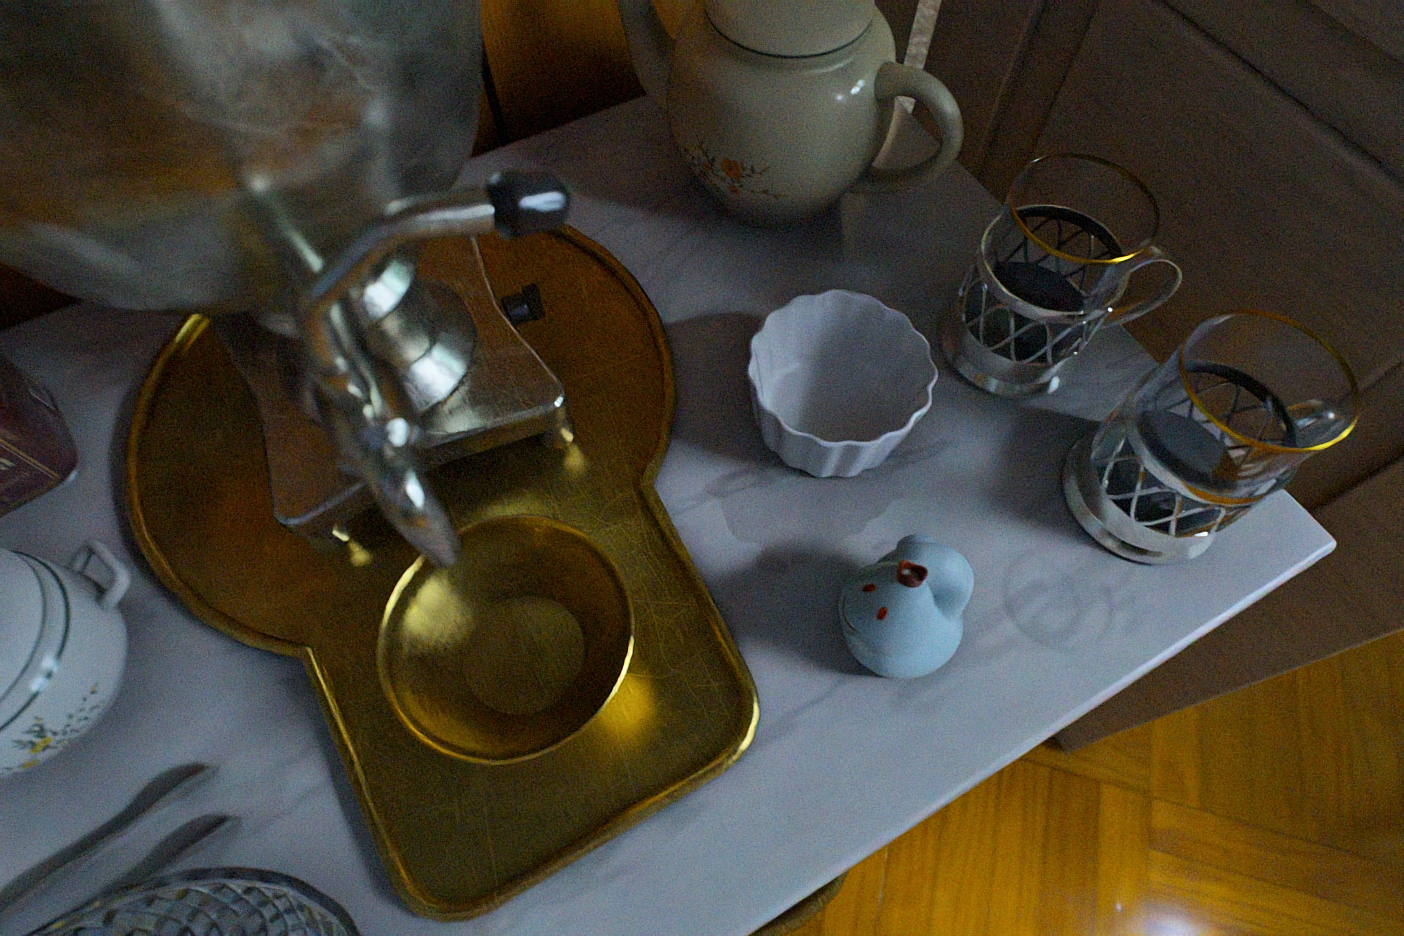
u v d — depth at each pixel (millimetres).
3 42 166
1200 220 557
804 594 406
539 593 389
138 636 396
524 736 343
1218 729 1091
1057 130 632
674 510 428
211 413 452
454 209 190
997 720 378
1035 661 391
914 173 469
